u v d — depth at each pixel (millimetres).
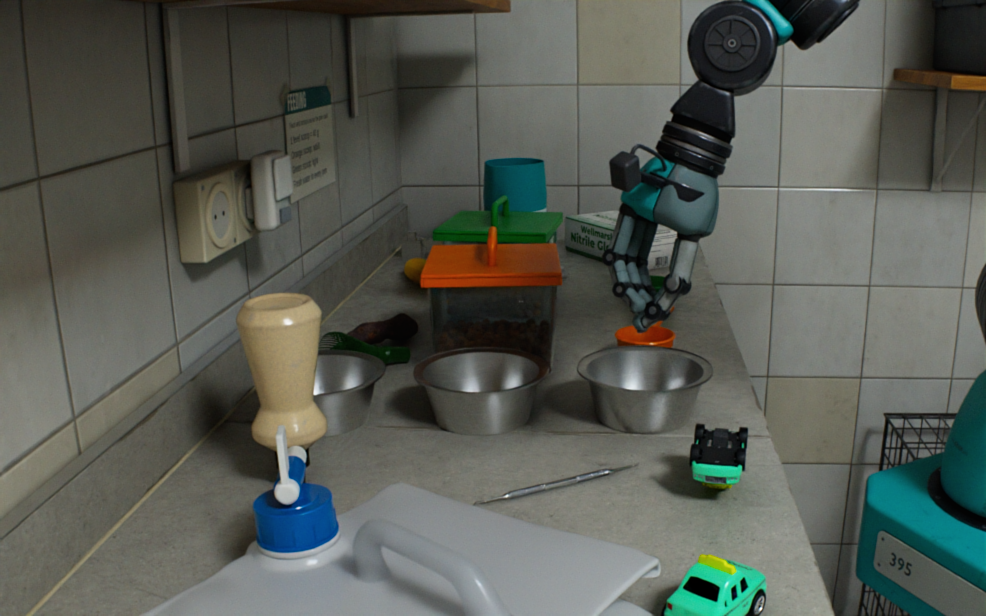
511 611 571
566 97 1830
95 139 765
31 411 680
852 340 1898
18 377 663
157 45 867
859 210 1821
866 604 2069
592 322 1318
